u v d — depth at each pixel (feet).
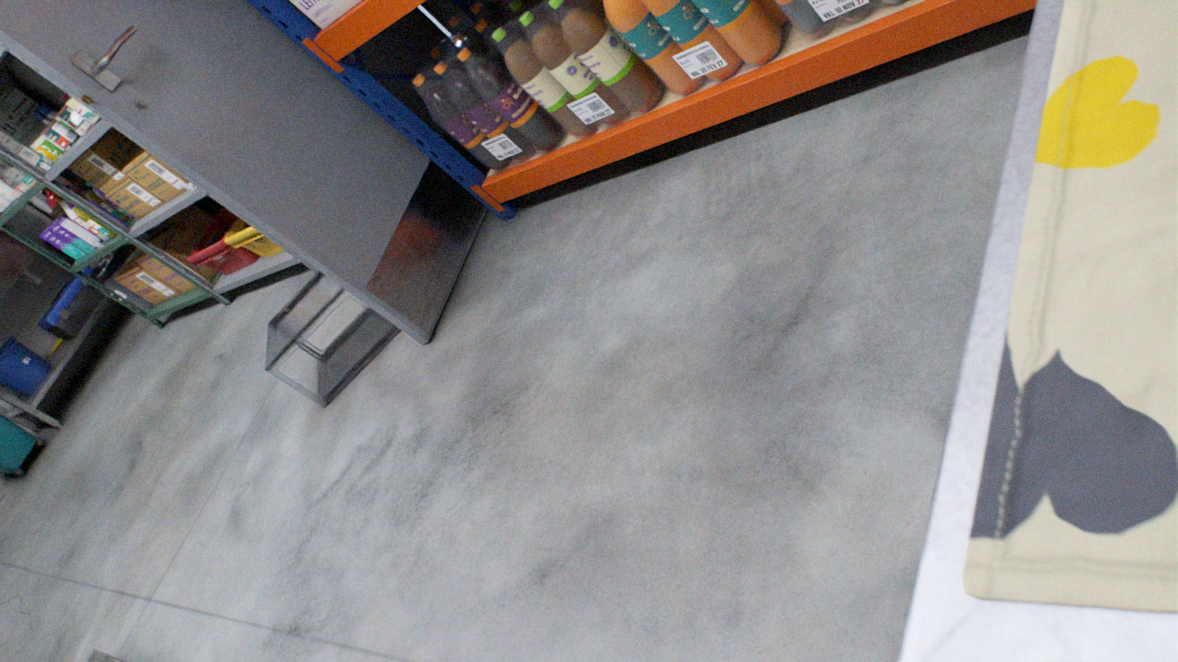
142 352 16.752
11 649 12.253
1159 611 0.616
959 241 5.123
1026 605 0.678
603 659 5.156
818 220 6.041
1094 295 0.781
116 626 10.239
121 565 11.228
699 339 6.178
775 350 5.624
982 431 0.783
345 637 7.031
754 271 6.191
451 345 8.590
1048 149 0.905
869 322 5.235
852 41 6.079
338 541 7.942
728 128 7.445
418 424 8.157
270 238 12.139
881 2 6.090
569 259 7.997
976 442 0.781
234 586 8.812
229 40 8.098
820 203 6.125
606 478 6.017
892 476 4.558
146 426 13.887
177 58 7.739
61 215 15.515
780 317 5.761
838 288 5.558
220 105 7.918
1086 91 0.914
